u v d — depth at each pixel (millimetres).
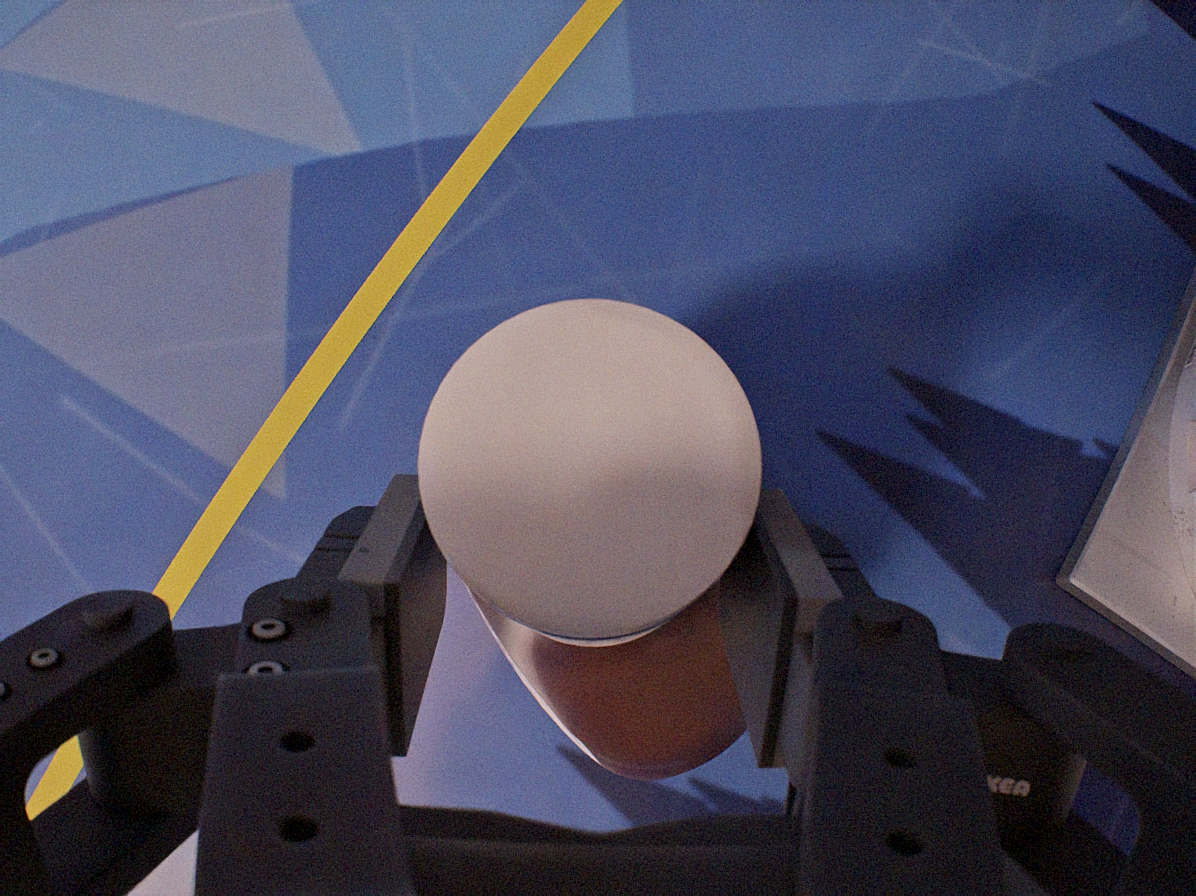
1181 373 330
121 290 374
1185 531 310
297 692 64
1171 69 375
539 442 108
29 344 372
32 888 64
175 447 358
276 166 382
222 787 53
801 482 345
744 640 116
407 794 328
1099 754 72
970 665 91
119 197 384
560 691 182
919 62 379
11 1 415
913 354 353
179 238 377
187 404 362
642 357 110
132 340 369
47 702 66
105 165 388
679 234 367
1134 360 348
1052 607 330
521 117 380
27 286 377
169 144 388
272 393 361
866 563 337
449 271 368
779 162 371
